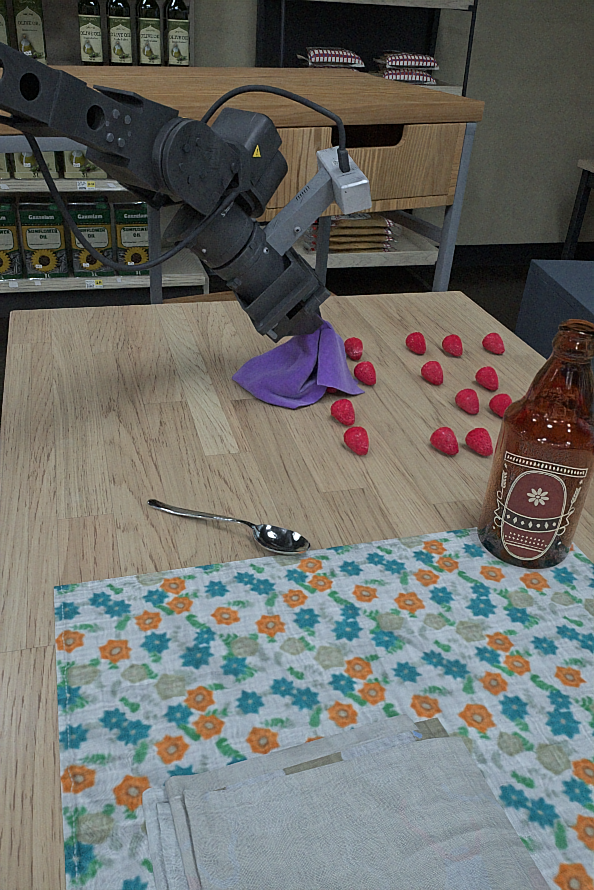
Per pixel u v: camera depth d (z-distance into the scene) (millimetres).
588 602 538
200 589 526
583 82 3430
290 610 514
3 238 2720
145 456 666
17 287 2795
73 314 923
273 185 676
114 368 807
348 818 380
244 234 662
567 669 484
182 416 729
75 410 727
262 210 679
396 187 1418
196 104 1181
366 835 373
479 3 3137
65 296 2898
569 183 3673
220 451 680
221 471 653
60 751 413
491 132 3436
